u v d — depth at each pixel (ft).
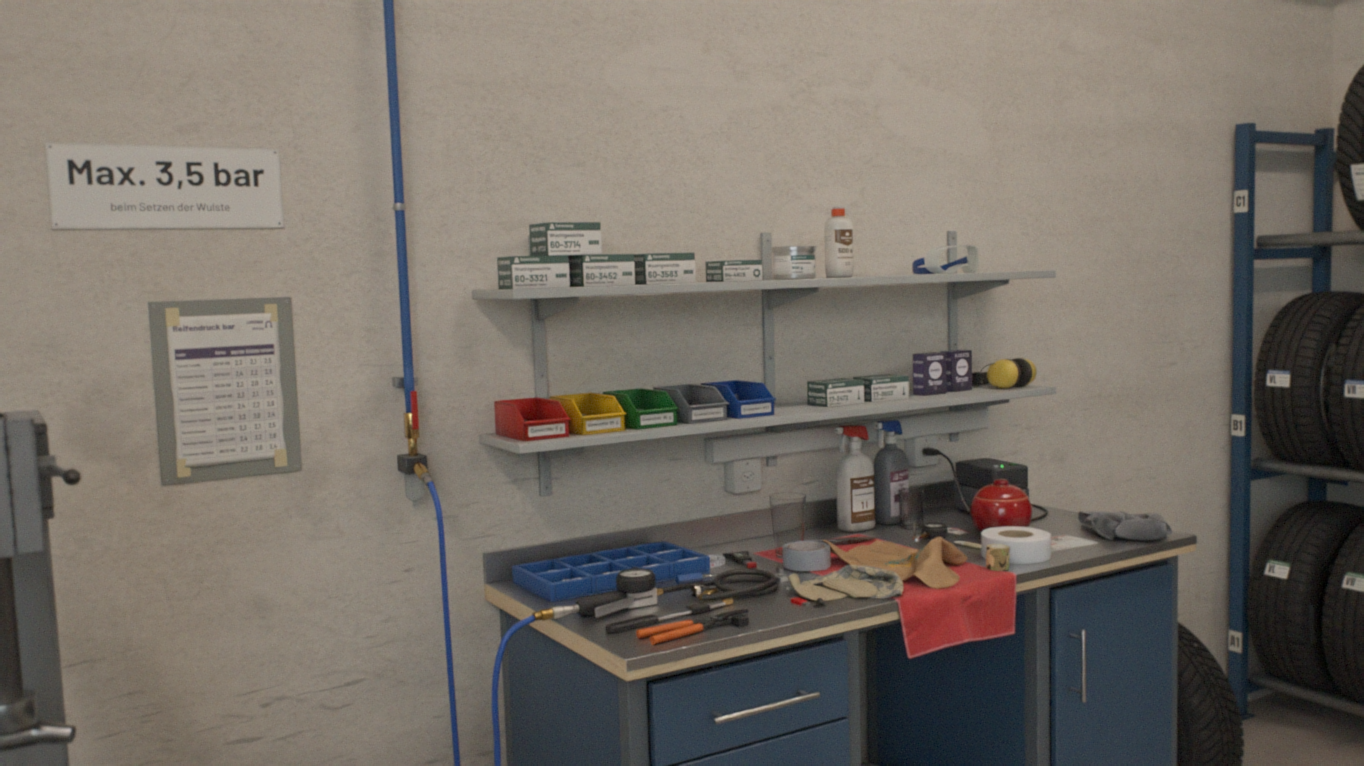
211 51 7.625
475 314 8.666
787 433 10.034
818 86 10.123
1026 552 8.840
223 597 7.886
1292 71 13.552
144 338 7.533
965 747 9.654
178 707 7.785
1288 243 12.665
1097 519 9.876
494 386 8.780
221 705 7.925
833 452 10.471
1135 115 12.224
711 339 9.734
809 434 10.156
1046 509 10.697
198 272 7.672
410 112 8.319
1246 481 13.182
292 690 8.161
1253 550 13.773
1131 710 9.428
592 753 7.576
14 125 7.088
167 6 7.474
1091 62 11.835
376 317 8.291
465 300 8.619
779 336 10.086
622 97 9.167
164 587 7.692
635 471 9.447
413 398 8.231
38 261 7.200
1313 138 13.459
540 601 8.250
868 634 10.616
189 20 7.545
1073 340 11.968
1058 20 11.557
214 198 7.682
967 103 11.016
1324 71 13.870
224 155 7.696
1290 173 13.660
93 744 7.536
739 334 9.873
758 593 8.202
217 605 7.869
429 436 8.547
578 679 7.672
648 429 8.647
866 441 10.487
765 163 9.895
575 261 8.544
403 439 8.449
